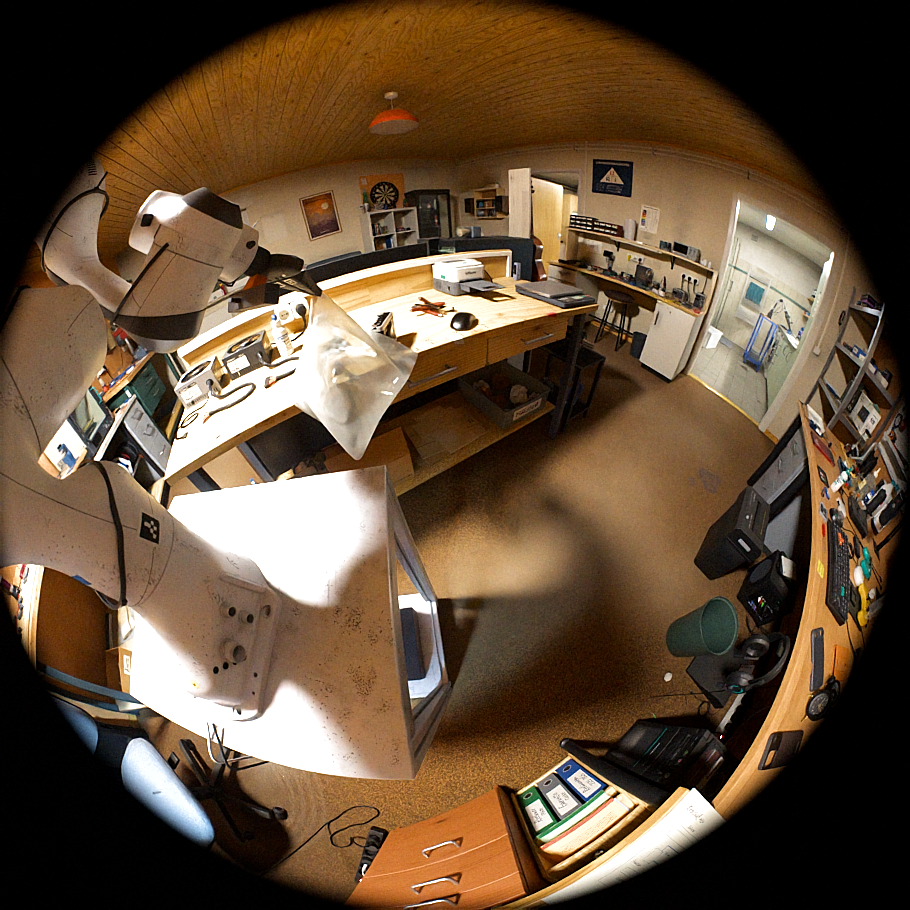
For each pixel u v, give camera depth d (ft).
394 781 1.623
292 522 1.074
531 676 2.550
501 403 4.673
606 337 8.726
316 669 0.666
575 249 8.060
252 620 0.684
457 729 2.154
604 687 2.255
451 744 2.012
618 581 3.230
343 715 0.562
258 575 0.862
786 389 3.685
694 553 3.225
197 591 0.537
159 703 0.384
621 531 3.765
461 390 5.126
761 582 1.980
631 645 2.556
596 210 6.451
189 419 1.933
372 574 0.915
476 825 0.847
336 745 0.483
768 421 4.612
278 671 0.642
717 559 2.642
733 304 8.999
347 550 0.983
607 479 4.484
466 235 3.837
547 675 2.527
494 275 4.148
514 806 1.148
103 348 0.309
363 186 8.537
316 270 3.152
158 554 0.435
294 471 4.138
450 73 1.841
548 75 1.526
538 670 2.591
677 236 4.731
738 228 5.828
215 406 2.009
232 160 3.263
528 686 2.464
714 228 3.502
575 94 2.008
